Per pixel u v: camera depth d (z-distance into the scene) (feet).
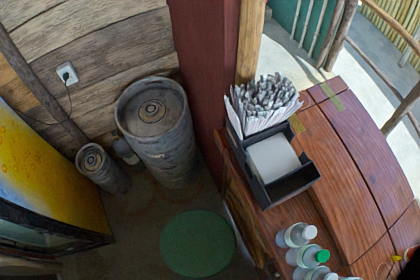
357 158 2.160
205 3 1.833
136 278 4.709
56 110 3.851
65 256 4.978
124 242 5.266
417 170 5.125
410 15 6.568
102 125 5.007
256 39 1.645
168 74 4.579
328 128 2.407
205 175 6.150
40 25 2.655
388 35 8.673
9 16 2.257
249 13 1.451
